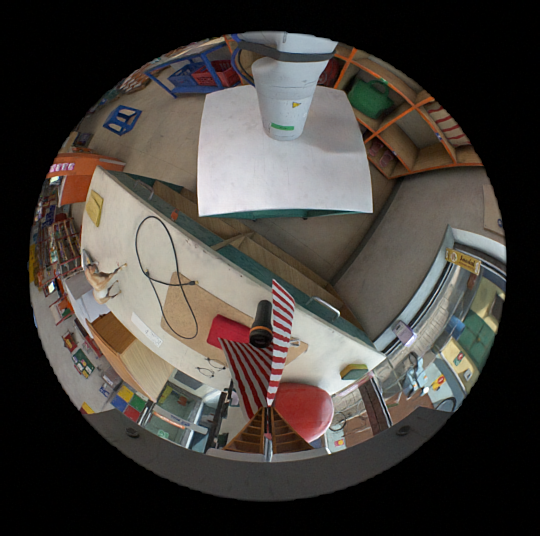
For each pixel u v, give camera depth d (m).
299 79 0.063
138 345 0.694
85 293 0.724
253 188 0.285
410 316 0.443
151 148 0.885
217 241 0.415
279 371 0.116
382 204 0.978
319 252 1.154
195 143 0.903
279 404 0.321
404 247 0.612
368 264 0.871
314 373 0.397
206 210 0.304
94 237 0.297
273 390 0.099
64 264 0.710
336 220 1.066
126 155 0.871
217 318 0.306
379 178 0.905
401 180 0.810
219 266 0.298
